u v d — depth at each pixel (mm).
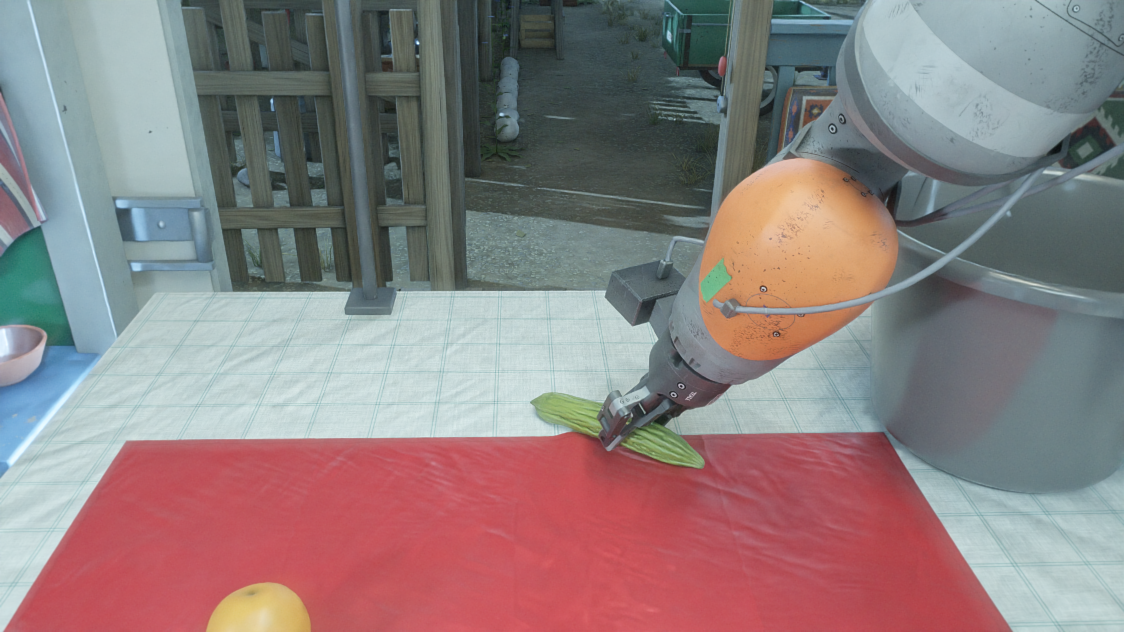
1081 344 694
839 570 726
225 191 2821
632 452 866
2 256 1330
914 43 457
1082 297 655
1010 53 428
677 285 782
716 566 728
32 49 1159
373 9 3703
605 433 801
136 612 674
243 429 891
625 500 801
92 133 1294
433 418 914
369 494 803
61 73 1208
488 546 745
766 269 581
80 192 1259
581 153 4479
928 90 459
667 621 674
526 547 744
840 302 564
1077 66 428
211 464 838
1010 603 698
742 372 680
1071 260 930
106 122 1369
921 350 787
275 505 787
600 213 3723
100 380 969
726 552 743
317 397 946
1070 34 418
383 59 4609
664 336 745
